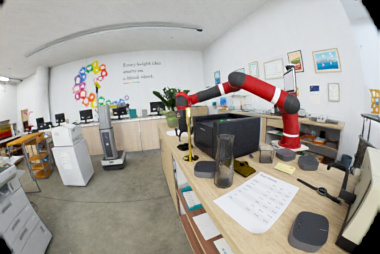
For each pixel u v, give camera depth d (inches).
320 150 65.44
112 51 209.29
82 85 208.15
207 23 151.09
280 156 22.40
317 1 31.49
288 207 10.11
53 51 122.04
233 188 17.07
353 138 33.71
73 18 79.96
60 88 190.51
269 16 90.48
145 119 124.41
